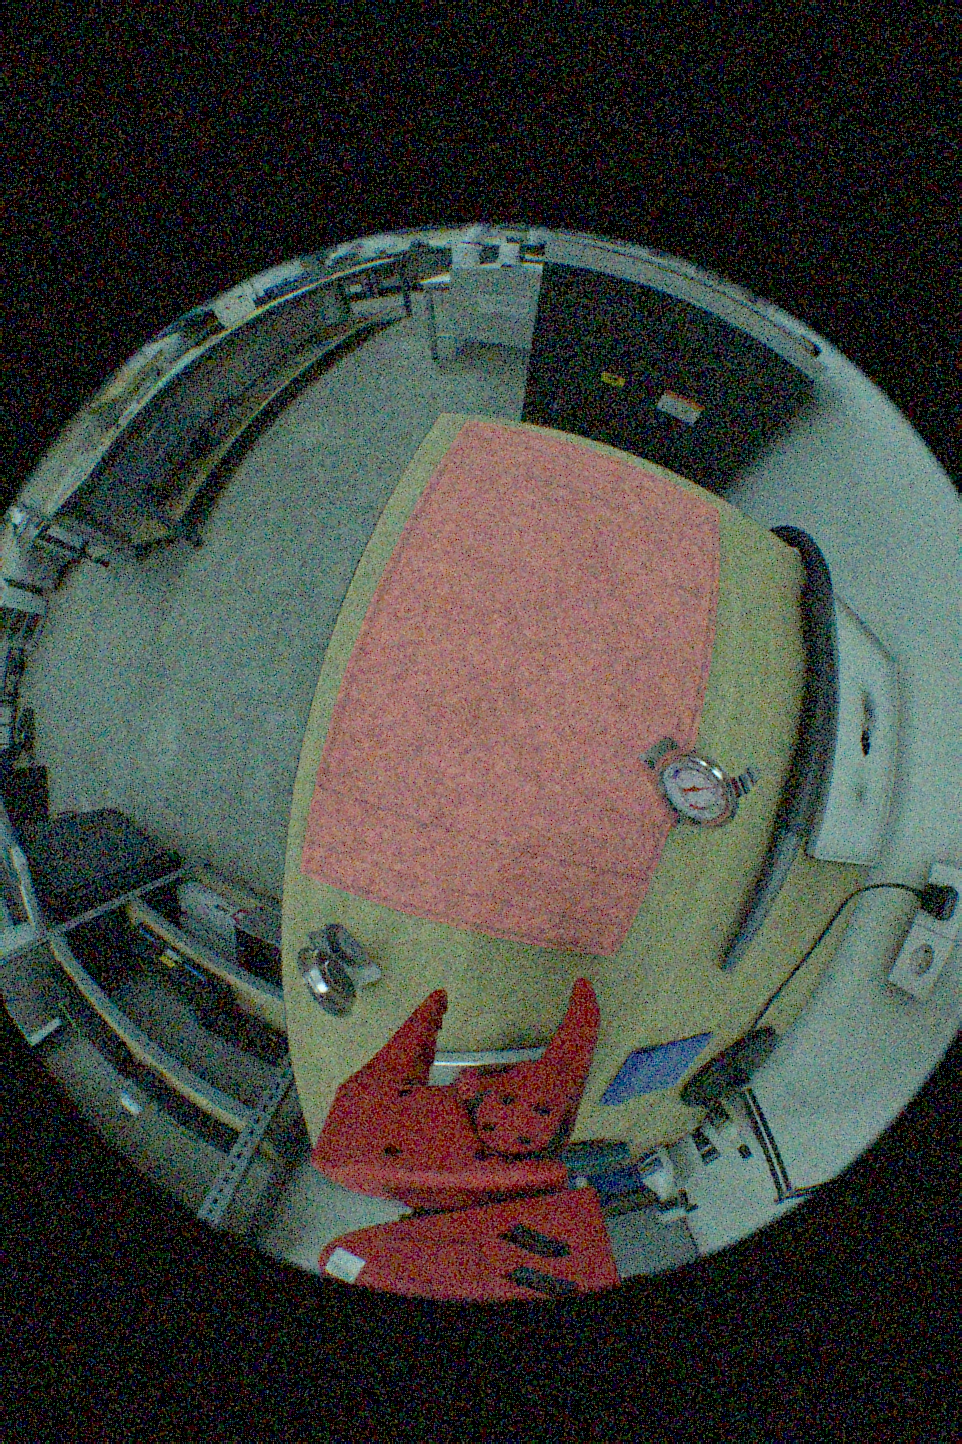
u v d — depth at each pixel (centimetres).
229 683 107.0
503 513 19.8
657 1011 22.7
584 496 19.8
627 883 21.5
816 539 35.0
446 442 19.4
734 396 26.7
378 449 101.8
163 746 107.4
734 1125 17.4
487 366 97.6
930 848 12.9
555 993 22.2
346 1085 6.1
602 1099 23.2
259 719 108.3
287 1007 22.0
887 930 16.3
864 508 18.2
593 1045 8.2
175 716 106.8
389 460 102.5
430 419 101.0
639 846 21.4
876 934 18.0
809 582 19.2
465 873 21.2
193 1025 57.9
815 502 31.4
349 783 20.7
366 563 20.0
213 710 107.4
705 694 21.1
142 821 108.9
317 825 20.8
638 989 22.5
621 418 51.8
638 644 20.6
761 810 21.8
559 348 32.4
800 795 19.3
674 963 22.4
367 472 102.7
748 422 32.3
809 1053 17.9
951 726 10.8
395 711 20.5
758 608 20.8
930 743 15.1
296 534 103.8
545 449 19.4
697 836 21.7
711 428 41.5
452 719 20.6
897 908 15.9
